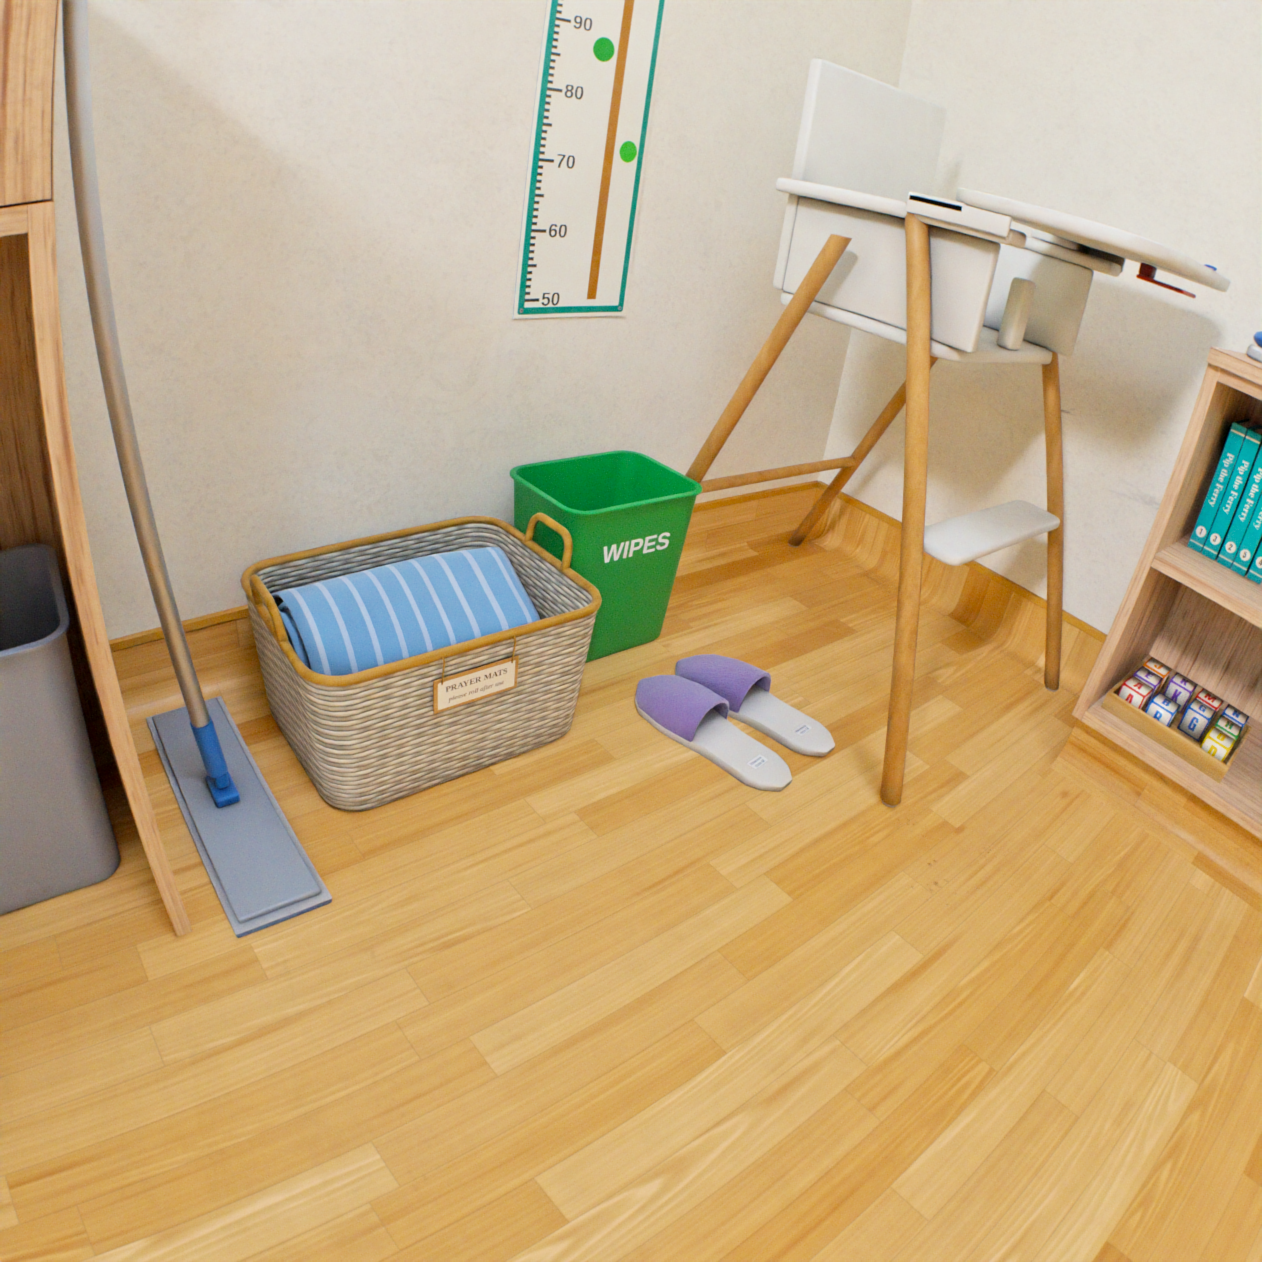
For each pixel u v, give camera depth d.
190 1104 0.598
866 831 1.023
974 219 0.824
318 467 1.051
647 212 1.167
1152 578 1.011
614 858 0.939
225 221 0.813
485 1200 0.580
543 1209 0.581
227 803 0.889
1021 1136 0.661
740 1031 0.757
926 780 1.124
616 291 1.206
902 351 1.523
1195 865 1.009
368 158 0.878
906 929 0.888
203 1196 0.530
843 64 1.233
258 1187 0.550
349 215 0.903
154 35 0.647
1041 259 1.091
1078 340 1.240
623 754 1.099
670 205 1.185
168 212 0.766
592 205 1.102
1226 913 0.929
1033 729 1.263
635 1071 0.708
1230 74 0.875
